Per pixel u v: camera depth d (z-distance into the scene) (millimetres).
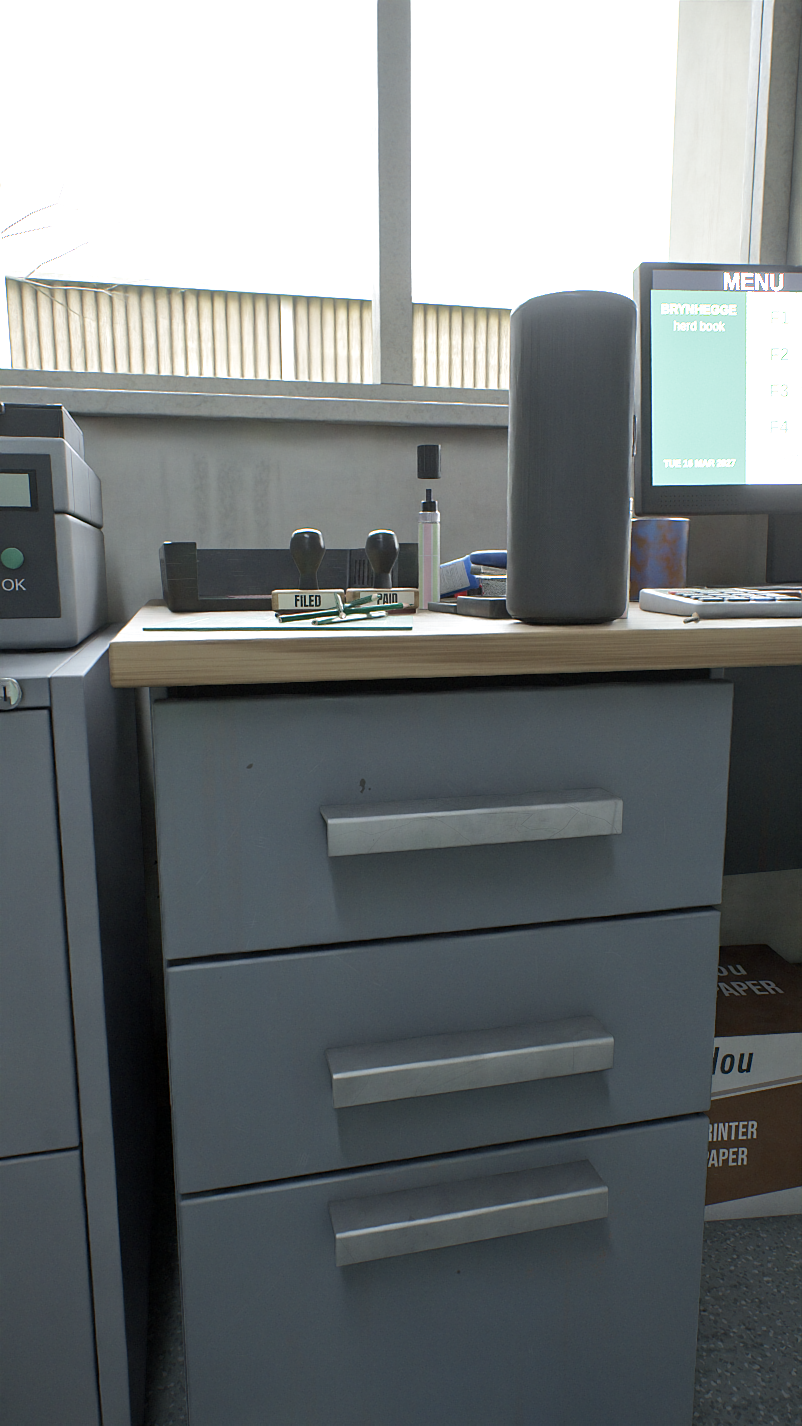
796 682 1408
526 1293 702
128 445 1200
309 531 773
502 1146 682
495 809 594
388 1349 681
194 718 572
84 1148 682
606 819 613
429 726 609
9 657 747
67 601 776
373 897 619
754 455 1179
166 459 1214
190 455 1220
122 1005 822
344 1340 671
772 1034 1070
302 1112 633
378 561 812
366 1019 633
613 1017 680
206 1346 645
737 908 1543
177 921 590
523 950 653
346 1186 650
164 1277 1021
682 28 2637
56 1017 660
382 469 1283
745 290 1155
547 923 665
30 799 631
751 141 1476
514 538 655
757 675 1390
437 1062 614
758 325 1163
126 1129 805
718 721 660
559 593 636
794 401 1180
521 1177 675
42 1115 670
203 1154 621
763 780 1423
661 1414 754
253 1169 631
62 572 771
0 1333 689
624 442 631
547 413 620
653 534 1025
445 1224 635
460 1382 701
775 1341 933
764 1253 1053
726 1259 1044
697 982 692
